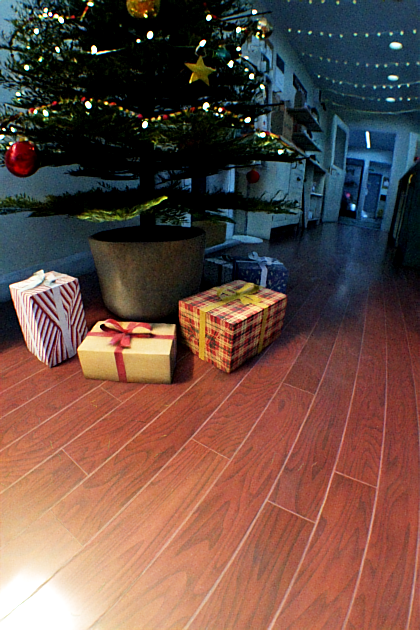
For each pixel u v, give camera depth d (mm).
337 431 441
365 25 1523
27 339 594
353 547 254
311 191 3327
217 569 243
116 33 381
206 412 486
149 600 204
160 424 454
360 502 312
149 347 533
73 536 260
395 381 565
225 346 568
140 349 525
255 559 254
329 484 346
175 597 210
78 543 253
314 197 3499
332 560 243
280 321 707
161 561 248
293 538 276
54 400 480
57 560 227
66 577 211
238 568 244
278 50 2033
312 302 989
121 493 328
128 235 933
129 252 654
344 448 405
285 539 276
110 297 767
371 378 579
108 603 194
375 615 172
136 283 701
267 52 1847
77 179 1018
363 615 175
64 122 362
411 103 2941
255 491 343
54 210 567
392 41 1633
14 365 564
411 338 760
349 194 7169
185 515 307
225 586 224
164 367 530
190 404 503
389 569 218
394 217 3102
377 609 177
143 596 208
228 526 295
